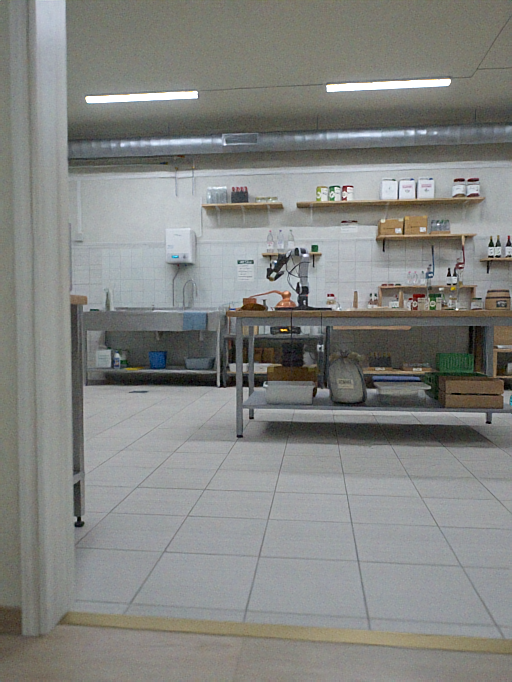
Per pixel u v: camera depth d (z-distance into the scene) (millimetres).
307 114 6137
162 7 4024
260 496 2383
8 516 1341
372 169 6426
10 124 1294
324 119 6292
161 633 1347
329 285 6559
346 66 4969
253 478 2651
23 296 1298
